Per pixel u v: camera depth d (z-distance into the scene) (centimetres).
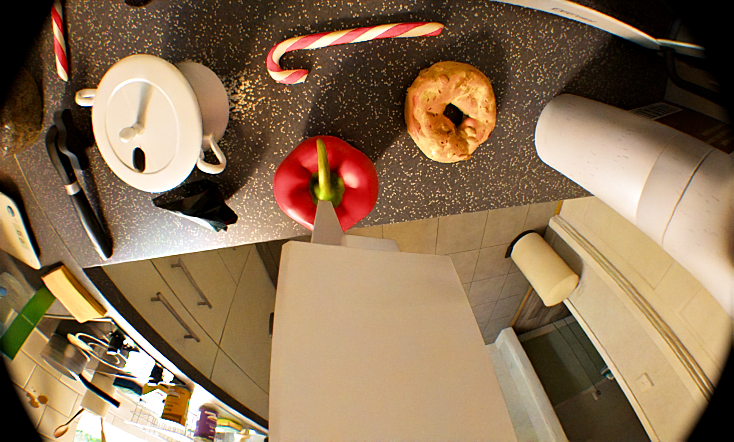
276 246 139.8
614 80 19.7
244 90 18.7
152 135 12.9
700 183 7.5
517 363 202.5
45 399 30.8
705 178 7.1
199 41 15.4
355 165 17.7
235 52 16.7
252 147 21.8
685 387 46.7
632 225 90.6
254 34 16.1
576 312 130.0
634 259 90.3
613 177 14.7
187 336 56.2
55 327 34.8
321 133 21.9
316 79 19.1
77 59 12.3
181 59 15.9
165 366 45.2
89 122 16.3
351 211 19.1
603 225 111.6
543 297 128.5
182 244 26.7
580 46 17.7
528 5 14.1
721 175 6.1
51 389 34.5
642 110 19.5
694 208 7.9
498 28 17.3
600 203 112.1
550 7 13.2
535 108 22.0
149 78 10.8
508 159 25.3
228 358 75.9
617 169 14.1
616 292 97.6
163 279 53.3
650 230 12.3
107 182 20.5
